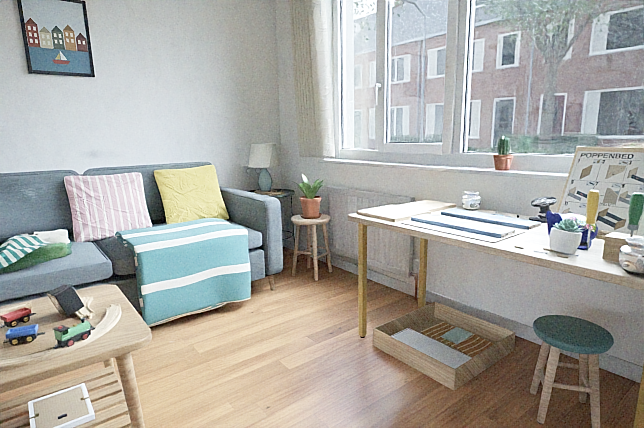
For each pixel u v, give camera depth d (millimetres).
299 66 2916
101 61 2535
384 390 1578
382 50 2506
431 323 2108
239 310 2319
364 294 1935
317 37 2665
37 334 1105
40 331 1153
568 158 1783
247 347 1915
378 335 1869
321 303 2394
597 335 1334
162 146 2840
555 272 1799
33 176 2210
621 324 1625
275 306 2364
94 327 1096
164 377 1689
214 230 2228
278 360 1800
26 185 2172
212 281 2203
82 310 1259
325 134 2797
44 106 2391
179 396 1564
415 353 1701
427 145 2341
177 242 2065
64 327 1038
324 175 3020
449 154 2234
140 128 2734
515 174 1843
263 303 2409
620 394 1530
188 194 2578
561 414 1428
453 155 2239
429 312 2150
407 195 2411
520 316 1958
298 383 1632
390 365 1746
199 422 1421
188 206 2560
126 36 2600
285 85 3256
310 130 2935
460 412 1447
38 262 1798
